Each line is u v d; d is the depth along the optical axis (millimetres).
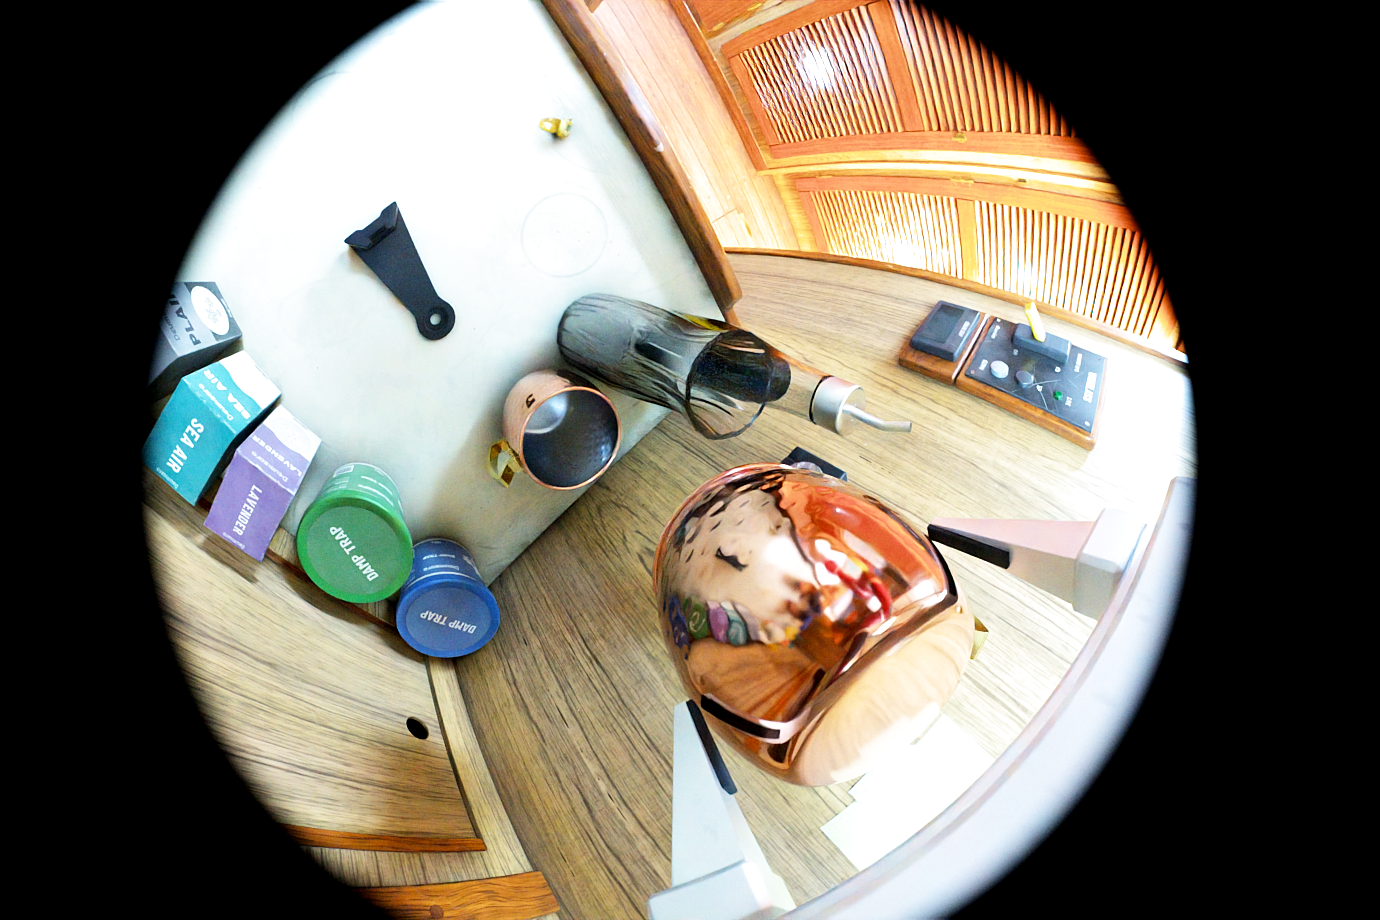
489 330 317
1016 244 722
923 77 509
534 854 202
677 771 69
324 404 249
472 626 336
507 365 341
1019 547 68
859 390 246
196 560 138
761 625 80
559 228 307
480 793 233
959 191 752
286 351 209
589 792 232
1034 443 234
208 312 132
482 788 241
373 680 247
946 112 546
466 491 368
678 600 109
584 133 268
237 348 177
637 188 324
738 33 723
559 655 330
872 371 371
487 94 203
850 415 251
